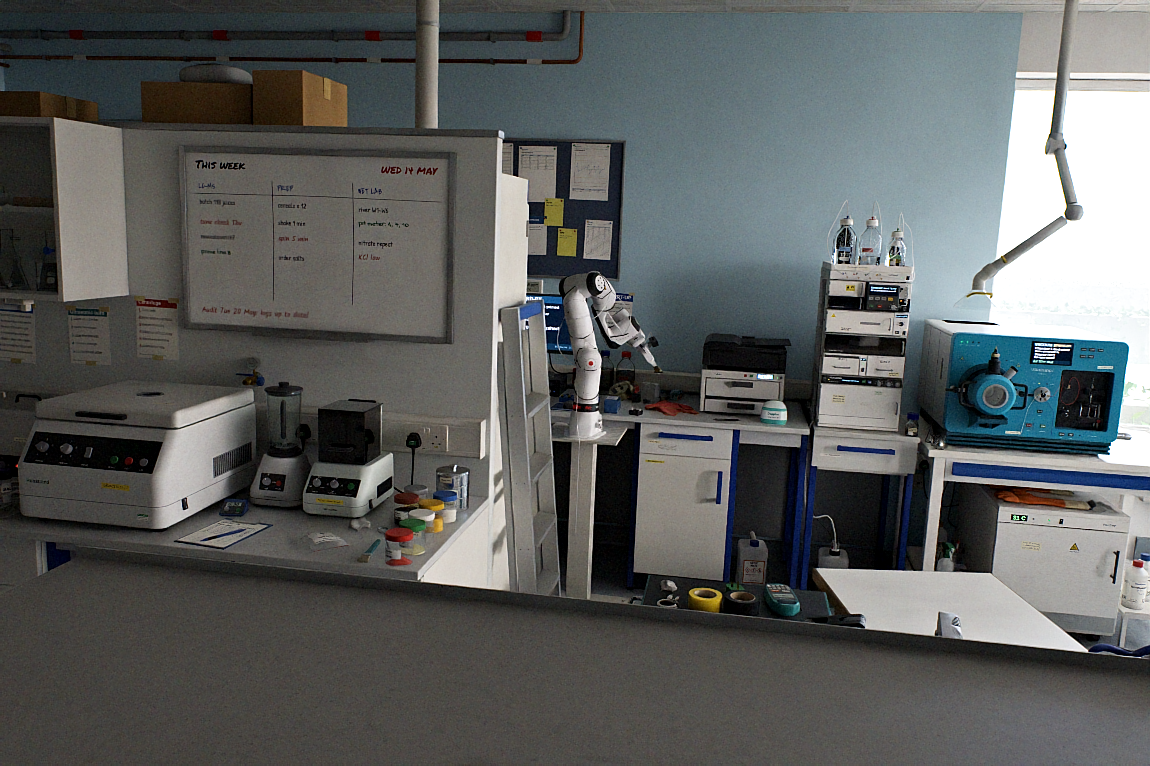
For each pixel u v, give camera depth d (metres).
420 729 0.448
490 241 2.959
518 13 5.030
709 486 4.518
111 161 3.073
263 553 2.504
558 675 0.507
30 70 5.579
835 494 5.088
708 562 4.578
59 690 0.471
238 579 0.623
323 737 0.438
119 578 0.617
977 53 4.669
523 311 3.179
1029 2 4.418
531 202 5.166
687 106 4.953
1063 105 4.345
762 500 5.161
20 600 0.577
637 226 5.097
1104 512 4.200
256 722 0.449
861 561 5.168
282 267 3.082
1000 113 4.694
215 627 0.550
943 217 4.817
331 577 0.619
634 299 5.163
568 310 4.119
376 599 0.599
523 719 0.461
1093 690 0.513
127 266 3.189
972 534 4.645
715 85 4.911
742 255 5.024
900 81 4.752
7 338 3.318
